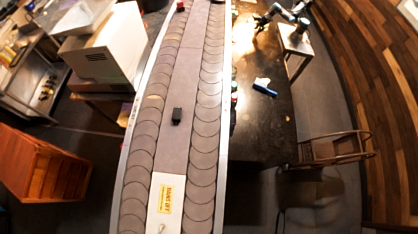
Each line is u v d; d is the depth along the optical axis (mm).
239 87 1048
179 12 873
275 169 1559
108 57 578
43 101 1539
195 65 697
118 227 453
